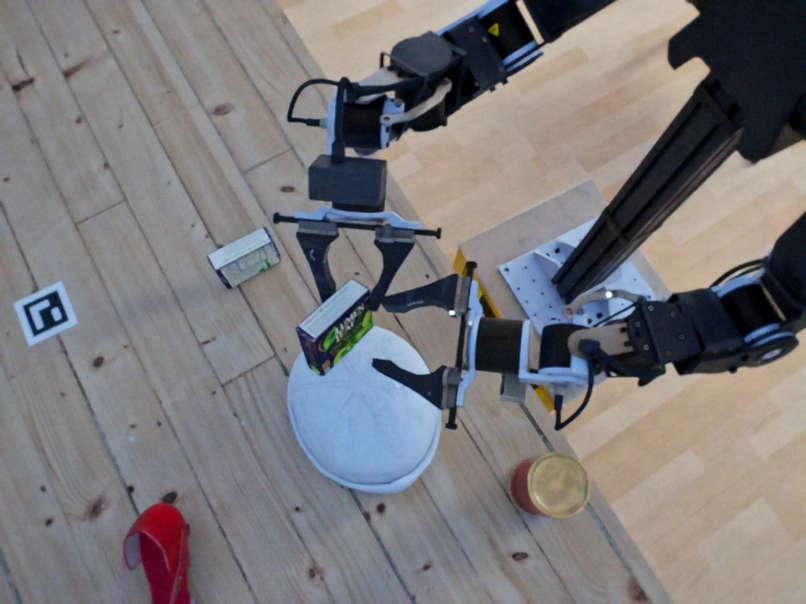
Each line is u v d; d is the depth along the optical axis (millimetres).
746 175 1838
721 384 1632
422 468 761
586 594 767
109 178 918
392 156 1804
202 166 931
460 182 1787
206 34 1008
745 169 1845
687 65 1957
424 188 1775
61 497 775
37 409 808
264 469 797
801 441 1593
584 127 1865
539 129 1855
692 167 686
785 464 1572
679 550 1495
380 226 650
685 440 1581
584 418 1587
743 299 648
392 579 763
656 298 1183
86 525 766
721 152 664
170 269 877
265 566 761
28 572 746
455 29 648
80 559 753
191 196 914
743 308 645
